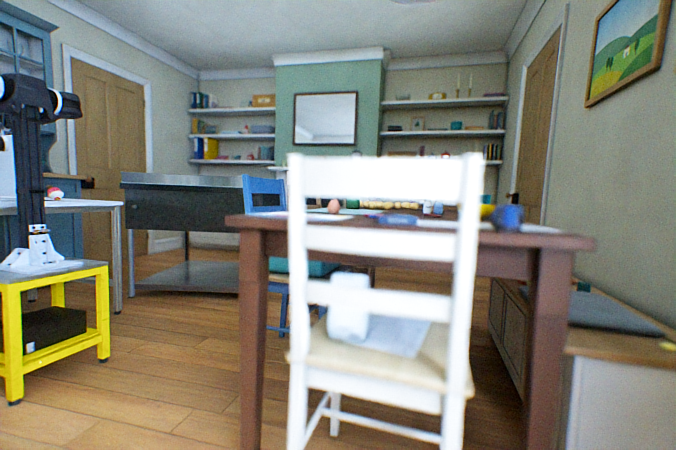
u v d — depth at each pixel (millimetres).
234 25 3431
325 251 946
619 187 1448
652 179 1245
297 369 781
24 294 2542
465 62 3935
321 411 967
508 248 824
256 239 962
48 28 2774
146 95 4008
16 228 2459
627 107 1436
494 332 1846
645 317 1159
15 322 1260
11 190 2259
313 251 955
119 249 2169
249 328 995
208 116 4875
